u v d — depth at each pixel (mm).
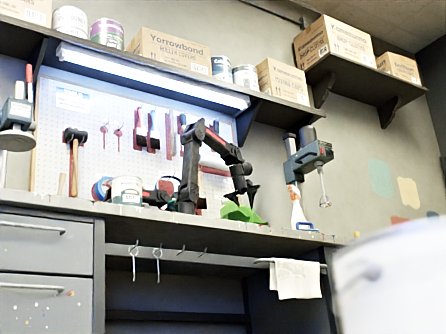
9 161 2473
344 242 2512
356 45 3836
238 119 3335
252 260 2222
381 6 4323
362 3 4272
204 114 3241
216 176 3081
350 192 3722
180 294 2707
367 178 3883
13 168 2471
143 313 2493
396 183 4054
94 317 1769
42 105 2639
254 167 3308
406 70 4080
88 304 1772
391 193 3974
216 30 3574
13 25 2444
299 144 3472
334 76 3777
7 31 2504
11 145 2079
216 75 3128
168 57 2920
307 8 4254
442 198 4321
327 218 3499
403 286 456
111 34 2788
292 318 2559
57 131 2633
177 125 3060
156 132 2899
